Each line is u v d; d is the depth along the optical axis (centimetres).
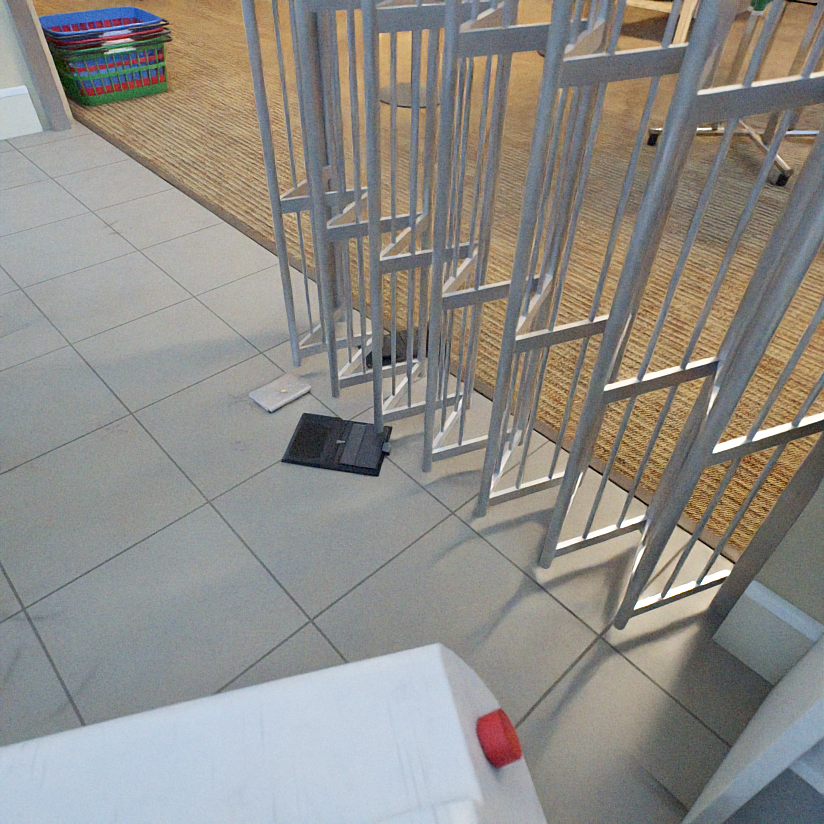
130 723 48.3
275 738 47.4
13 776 45.6
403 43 337.7
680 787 80.1
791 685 71.1
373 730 47.8
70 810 44.1
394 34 80.5
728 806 63.8
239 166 218.6
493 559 103.7
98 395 131.7
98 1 389.7
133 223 187.0
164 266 169.7
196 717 48.4
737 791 61.6
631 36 351.1
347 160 224.1
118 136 235.7
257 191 204.5
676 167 72.8
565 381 137.1
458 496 113.3
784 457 121.5
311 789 45.0
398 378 137.1
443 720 48.4
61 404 129.6
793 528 76.9
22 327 148.6
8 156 219.8
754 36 349.9
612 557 104.4
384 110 262.3
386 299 159.8
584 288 164.7
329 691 49.9
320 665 90.4
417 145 86.6
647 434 125.5
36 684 88.3
